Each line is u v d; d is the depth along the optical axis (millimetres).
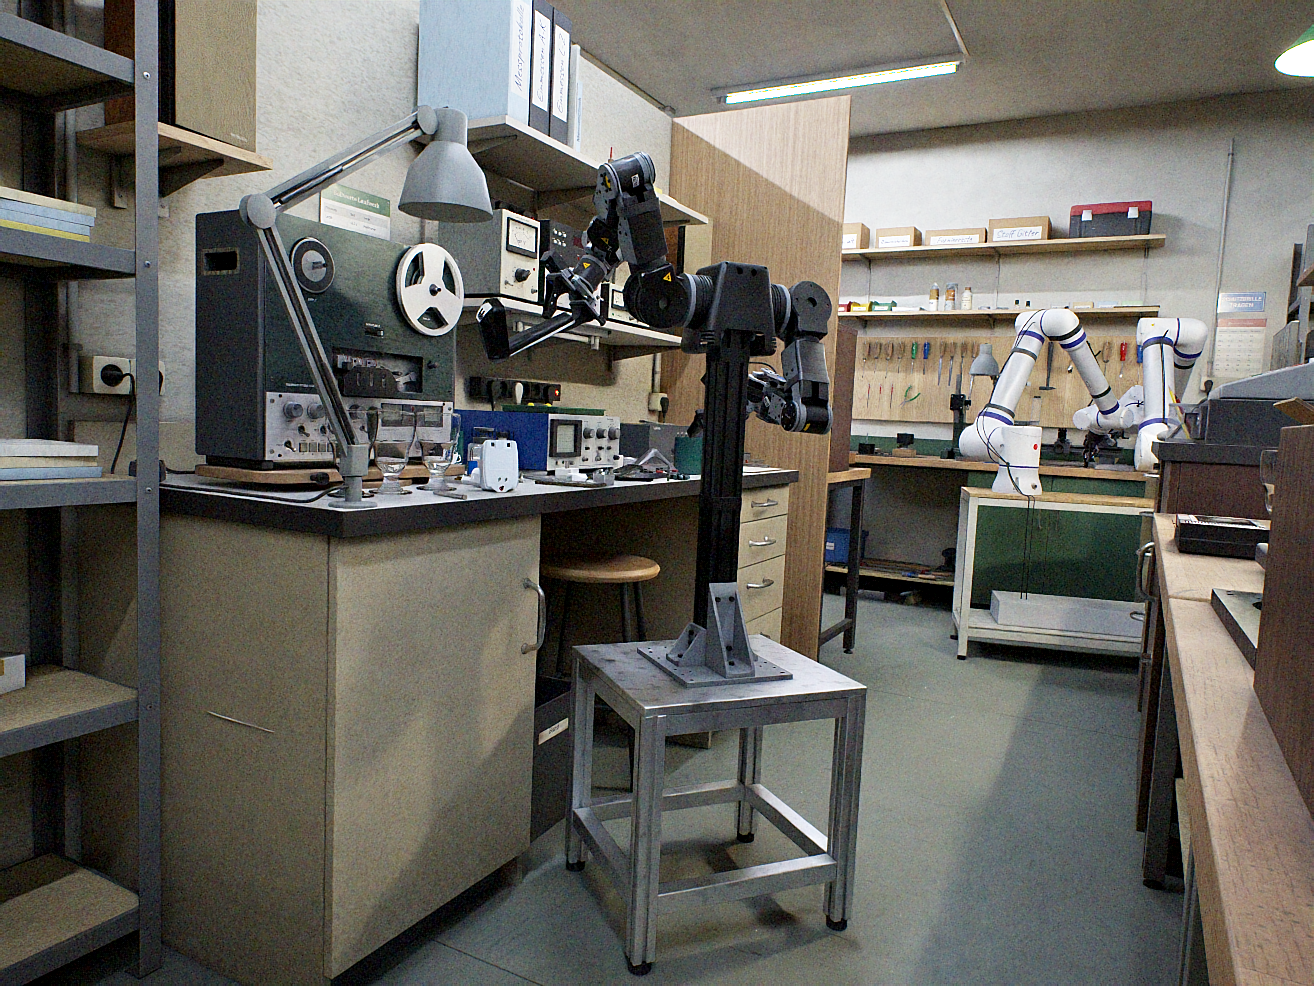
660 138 3337
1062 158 4837
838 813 1656
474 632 1569
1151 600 1969
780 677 1657
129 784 1562
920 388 5242
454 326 1849
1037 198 4907
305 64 1949
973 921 1731
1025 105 4722
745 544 2638
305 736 1336
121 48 1502
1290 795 391
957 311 4902
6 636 1520
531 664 1729
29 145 1485
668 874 1856
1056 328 3873
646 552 2629
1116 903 1822
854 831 1664
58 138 1528
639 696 1525
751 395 1866
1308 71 2449
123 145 1534
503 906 1707
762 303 1639
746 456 3261
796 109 3170
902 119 5022
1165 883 1914
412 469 1704
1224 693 545
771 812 1885
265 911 1403
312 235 1517
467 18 2126
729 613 1701
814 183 3153
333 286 1565
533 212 2632
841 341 3226
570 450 2203
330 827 1323
